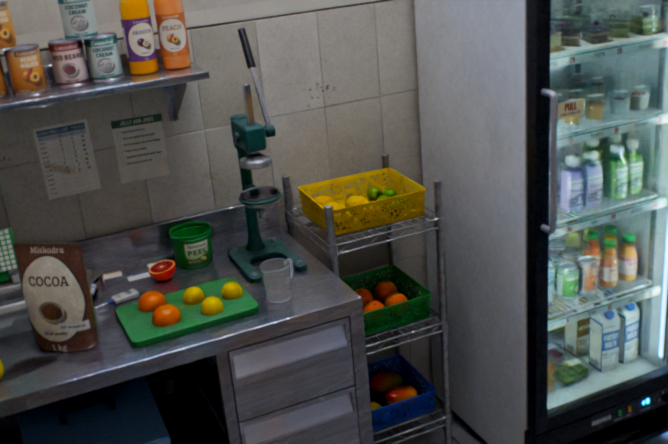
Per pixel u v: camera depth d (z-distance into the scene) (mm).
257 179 2580
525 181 2235
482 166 2416
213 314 2043
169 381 2403
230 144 2509
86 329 1947
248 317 2053
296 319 2038
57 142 2297
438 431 2931
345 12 2537
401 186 2587
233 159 2528
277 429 2123
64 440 2101
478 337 2666
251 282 2239
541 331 2360
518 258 2347
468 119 2431
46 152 2293
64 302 1918
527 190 2237
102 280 2224
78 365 1903
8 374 1892
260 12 2426
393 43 2636
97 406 2236
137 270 2392
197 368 2599
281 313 2058
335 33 2544
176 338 1984
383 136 2721
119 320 2076
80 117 2304
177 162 2458
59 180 2330
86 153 2339
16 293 2177
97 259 2407
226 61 2428
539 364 2396
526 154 2208
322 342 2102
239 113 2492
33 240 2351
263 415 2084
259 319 2038
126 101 2343
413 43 2665
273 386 2069
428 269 2892
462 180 2540
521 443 2561
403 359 2880
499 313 2511
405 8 2617
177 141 2439
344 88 2611
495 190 2380
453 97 2482
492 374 2634
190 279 2299
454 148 2543
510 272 2402
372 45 2607
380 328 2545
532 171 2195
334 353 2116
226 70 2437
